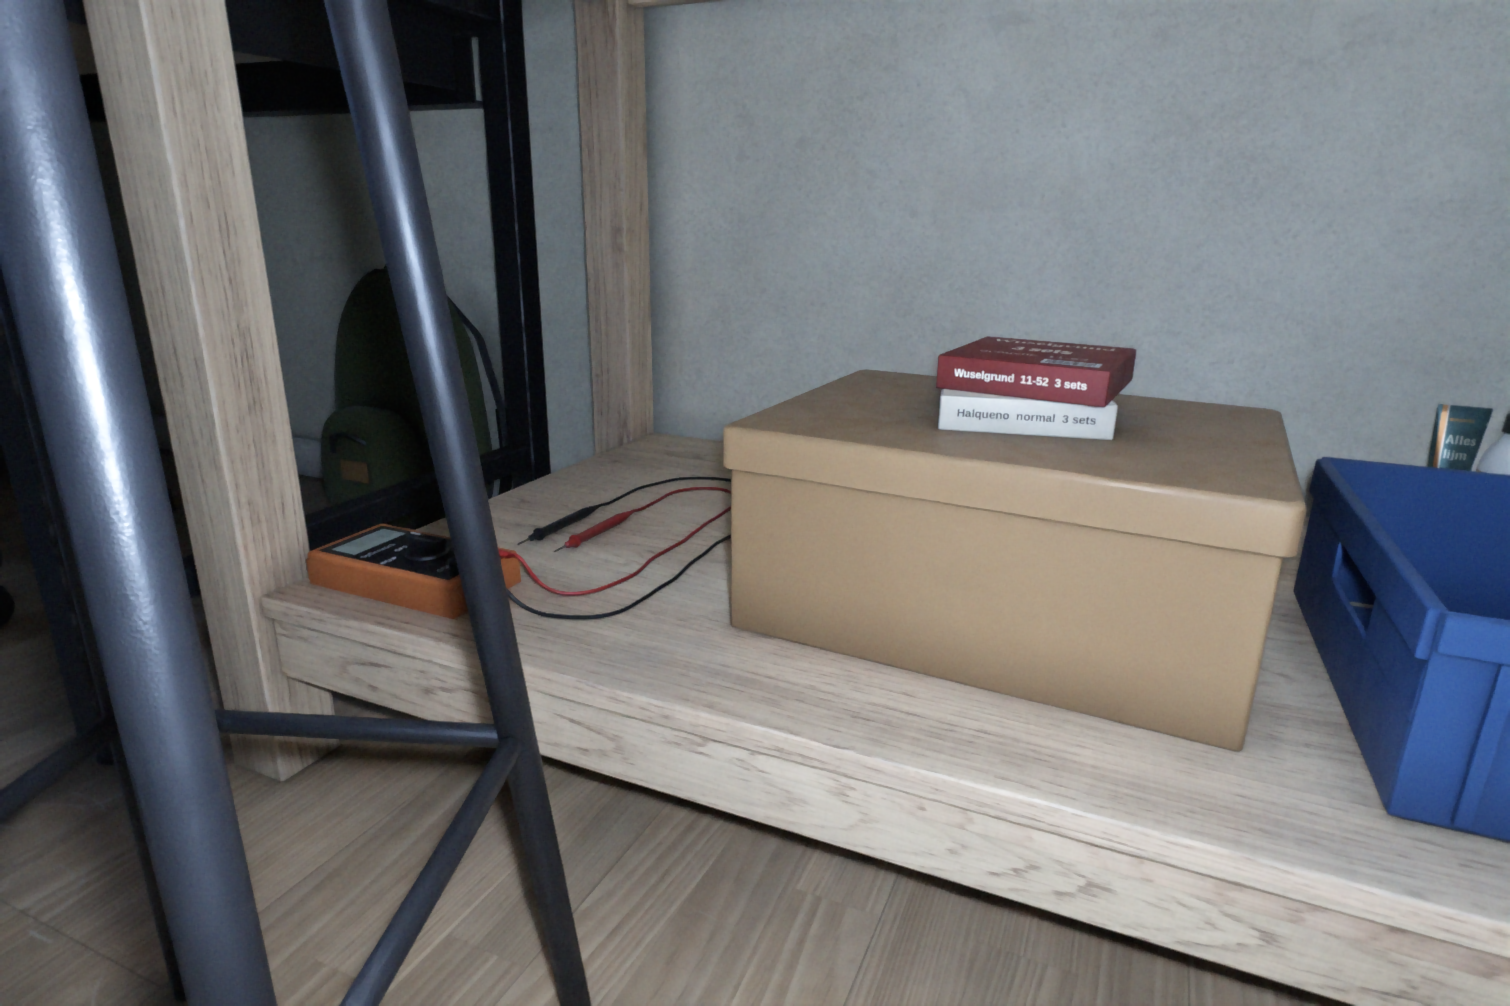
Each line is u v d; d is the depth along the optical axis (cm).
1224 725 50.7
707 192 111.8
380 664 66.5
